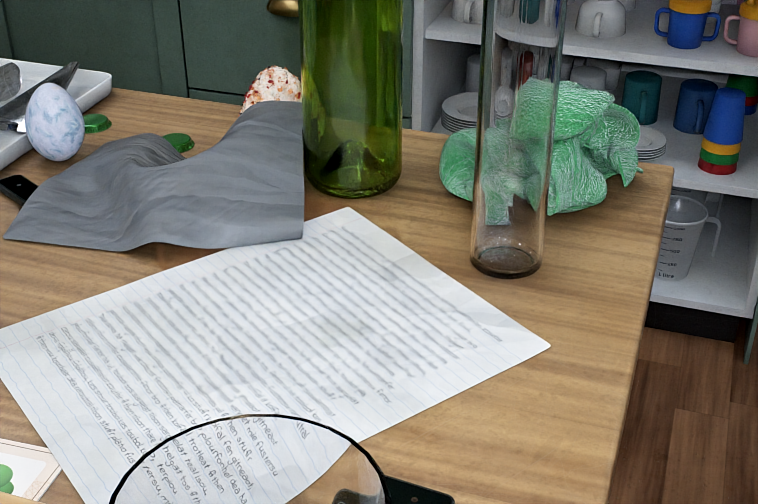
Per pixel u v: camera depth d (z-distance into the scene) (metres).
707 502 1.776
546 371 0.603
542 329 0.639
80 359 0.612
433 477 0.529
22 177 0.795
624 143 0.785
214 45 2.131
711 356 2.129
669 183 0.807
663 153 2.042
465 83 2.287
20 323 0.643
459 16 2.030
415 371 0.602
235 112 0.921
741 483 1.816
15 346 0.623
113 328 0.639
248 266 0.699
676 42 1.903
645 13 2.080
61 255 0.713
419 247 0.723
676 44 1.905
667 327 2.201
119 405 0.576
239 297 0.667
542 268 0.699
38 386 0.590
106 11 2.183
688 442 1.906
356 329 0.638
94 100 0.927
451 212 0.766
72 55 2.269
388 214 0.763
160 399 0.580
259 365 0.607
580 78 2.178
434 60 2.104
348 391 0.587
